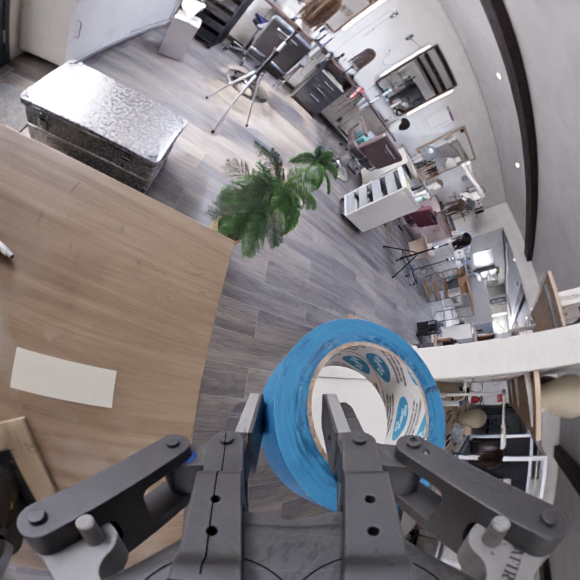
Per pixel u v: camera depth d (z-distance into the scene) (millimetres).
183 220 368
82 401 204
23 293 179
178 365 311
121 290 277
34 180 196
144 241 314
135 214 309
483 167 3206
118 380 246
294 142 2359
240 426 79
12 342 158
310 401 100
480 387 3146
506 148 2340
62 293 218
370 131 2976
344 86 2525
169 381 295
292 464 80
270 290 1638
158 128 896
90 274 249
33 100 449
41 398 168
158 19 1179
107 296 261
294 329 1712
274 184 886
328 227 2380
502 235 4312
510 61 879
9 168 165
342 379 1269
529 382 632
